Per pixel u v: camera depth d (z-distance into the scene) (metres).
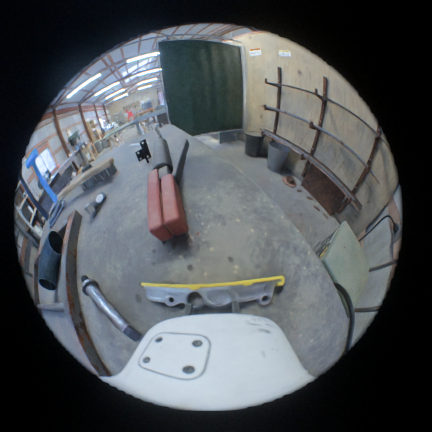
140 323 0.079
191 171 0.202
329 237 0.441
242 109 1.559
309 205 1.184
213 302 0.090
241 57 0.656
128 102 6.008
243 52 0.554
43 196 0.681
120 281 0.105
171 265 0.117
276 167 1.470
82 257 0.119
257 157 1.789
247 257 0.116
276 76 0.660
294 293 0.087
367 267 0.182
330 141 0.705
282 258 0.111
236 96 1.326
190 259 0.120
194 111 1.356
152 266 0.116
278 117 1.176
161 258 0.121
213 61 0.710
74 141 1.759
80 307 0.071
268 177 1.483
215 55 0.610
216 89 1.153
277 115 1.146
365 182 0.454
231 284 0.095
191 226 0.141
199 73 0.861
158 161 0.171
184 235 0.135
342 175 0.752
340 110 0.323
